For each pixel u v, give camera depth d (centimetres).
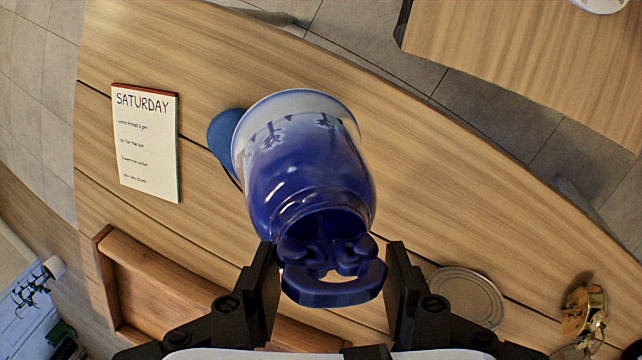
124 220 44.9
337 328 46.0
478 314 29.9
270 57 29.1
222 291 45.9
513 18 24.3
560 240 31.7
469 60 27.4
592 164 93.5
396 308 11.7
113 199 43.2
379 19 89.6
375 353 7.6
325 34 95.2
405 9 75.4
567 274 33.7
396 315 11.6
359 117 30.3
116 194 42.5
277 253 13.8
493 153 29.1
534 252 33.3
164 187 38.8
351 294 12.4
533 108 91.1
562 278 34.2
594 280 33.2
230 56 29.7
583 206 78.6
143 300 53.2
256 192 15.7
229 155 30.6
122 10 28.8
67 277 217.8
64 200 165.2
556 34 23.7
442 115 28.8
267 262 13.1
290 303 45.1
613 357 40.5
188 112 33.6
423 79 95.8
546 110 90.1
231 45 29.2
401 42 30.8
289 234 14.5
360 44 94.7
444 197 32.5
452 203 32.6
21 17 107.9
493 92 92.3
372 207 16.4
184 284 44.0
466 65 27.8
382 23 90.1
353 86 29.0
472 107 96.4
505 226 32.5
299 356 7.7
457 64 27.9
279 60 29.1
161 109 33.4
